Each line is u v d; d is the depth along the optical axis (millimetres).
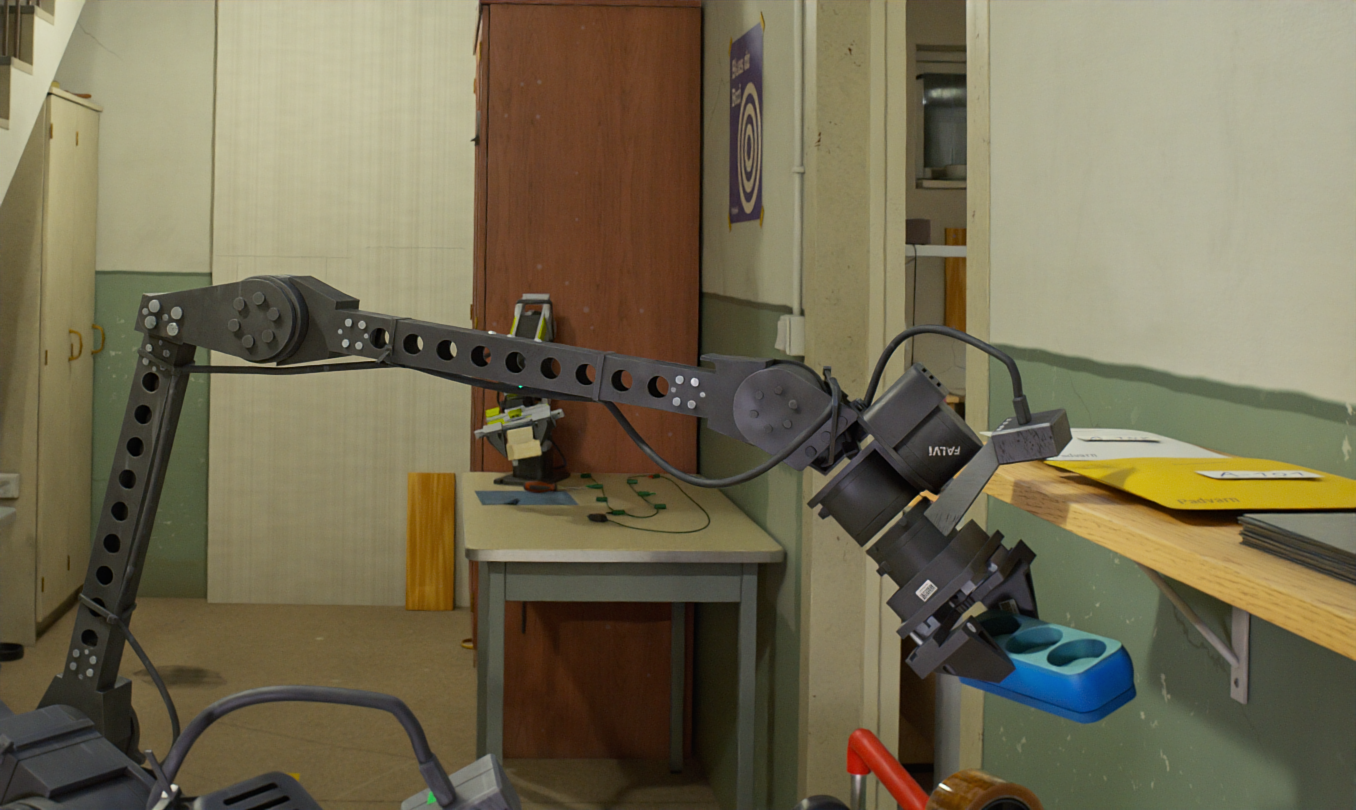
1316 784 1238
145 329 1335
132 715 1408
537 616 4343
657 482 4153
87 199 6087
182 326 1326
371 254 6244
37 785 674
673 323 4385
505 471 4357
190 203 6310
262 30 6271
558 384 1258
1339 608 777
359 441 6212
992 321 2051
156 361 1353
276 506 6193
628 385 4375
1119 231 1659
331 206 6248
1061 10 1829
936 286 6367
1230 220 1415
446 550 6145
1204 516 1059
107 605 1361
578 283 4384
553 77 4406
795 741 3136
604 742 4332
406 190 6258
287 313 1300
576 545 3252
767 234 3532
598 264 4387
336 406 6215
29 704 4735
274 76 6264
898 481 1182
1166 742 1511
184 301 1326
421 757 639
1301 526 915
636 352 4380
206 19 6342
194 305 1324
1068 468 1210
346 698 643
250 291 1310
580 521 3541
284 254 6236
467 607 6178
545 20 4413
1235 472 1102
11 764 683
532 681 4335
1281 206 1325
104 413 6267
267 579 6181
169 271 6297
